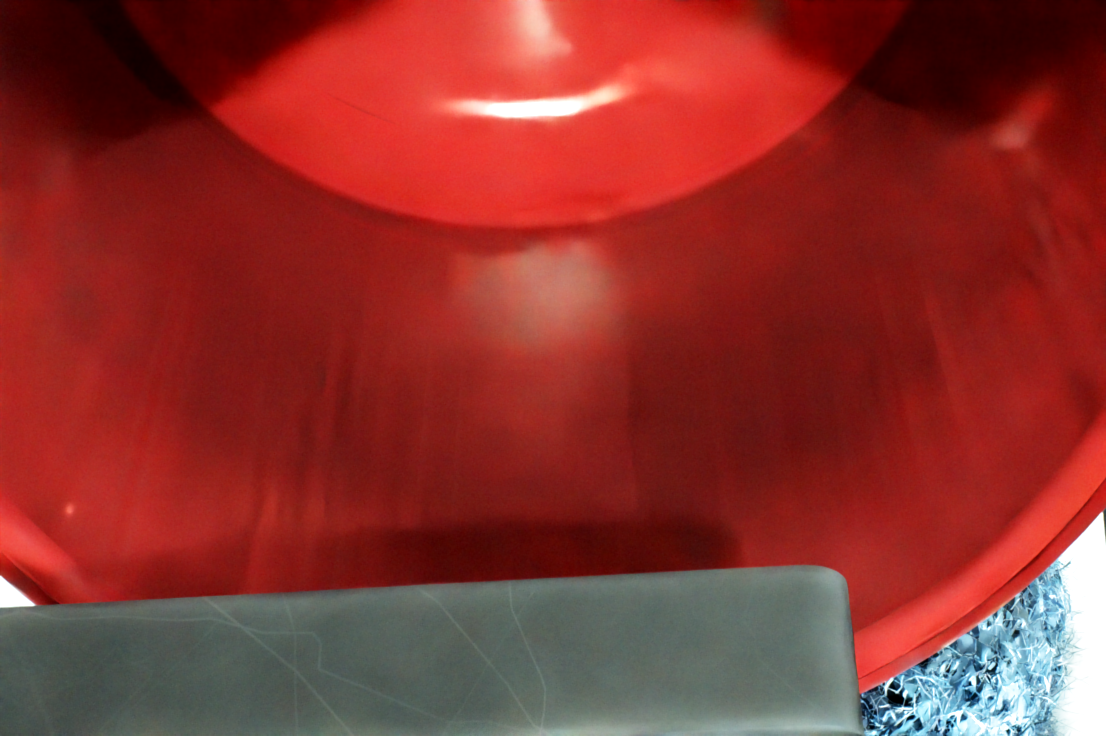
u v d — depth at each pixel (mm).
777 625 78
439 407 161
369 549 140
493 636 78
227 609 80
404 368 166
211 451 141
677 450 153
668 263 182
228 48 193
